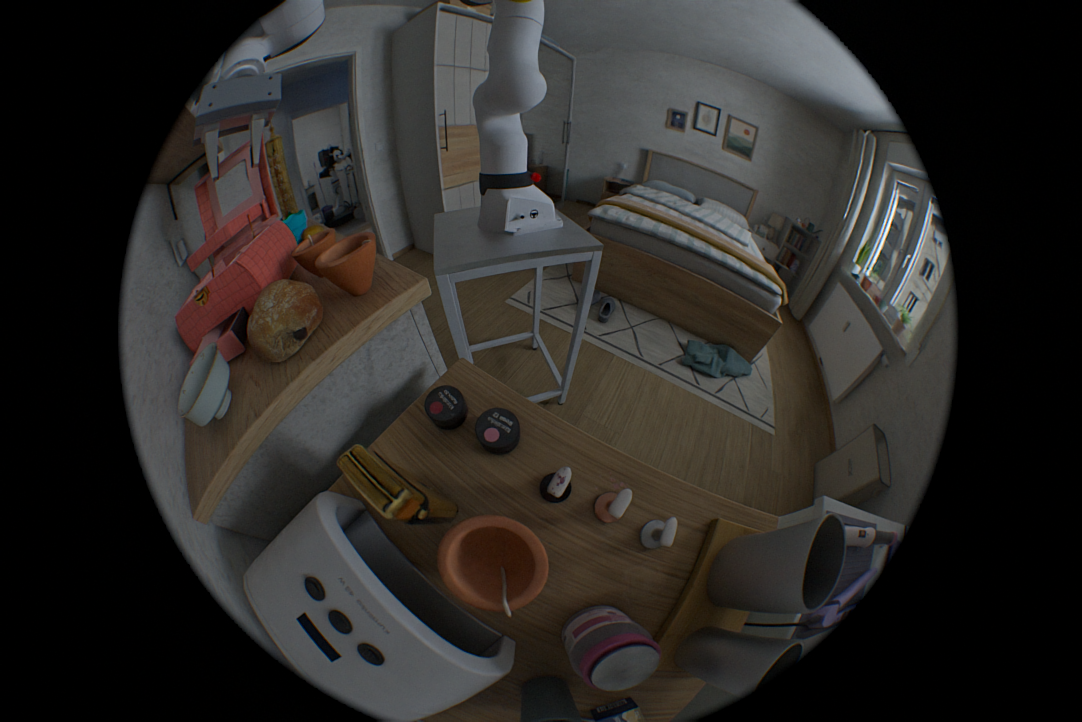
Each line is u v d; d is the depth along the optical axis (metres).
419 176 1.500
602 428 0.992
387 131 1.252
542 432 0.234
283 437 0.134
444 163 1.402
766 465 0.763
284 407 0.131
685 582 0.111
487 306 1.531
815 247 1.444
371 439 0.256
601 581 0.127
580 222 2.716
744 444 0.874
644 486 0.191
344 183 3.564
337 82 1.131
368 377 0.227
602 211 1.379
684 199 2.049
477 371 0.283
